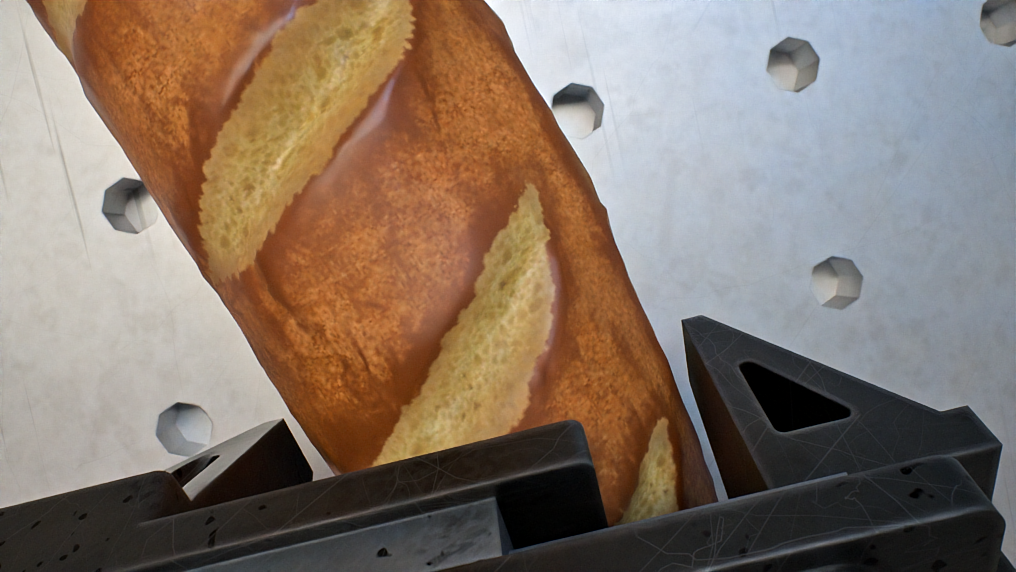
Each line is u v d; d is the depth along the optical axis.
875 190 0.180
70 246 0.172
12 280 0.171
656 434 0.140
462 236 0.126
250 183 0.126
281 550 0.090
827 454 0.111
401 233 0.124
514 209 0.131
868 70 0.178
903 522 0.072
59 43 0.142
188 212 0.130
